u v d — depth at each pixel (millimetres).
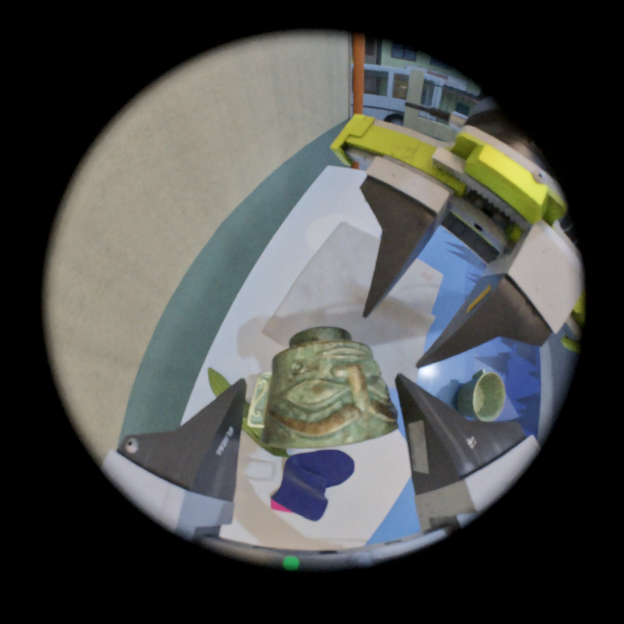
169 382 278
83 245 96
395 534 122
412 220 66
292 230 428
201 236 296
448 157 51
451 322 80
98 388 125
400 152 69
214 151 236
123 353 176
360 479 191
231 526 141
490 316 53
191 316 324
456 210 67
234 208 357
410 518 136
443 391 242
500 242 54
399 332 298
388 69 1784
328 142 747
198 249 300
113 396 150
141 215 166
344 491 183
